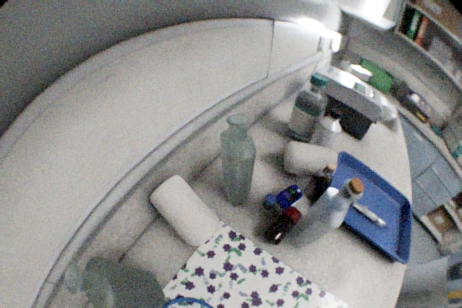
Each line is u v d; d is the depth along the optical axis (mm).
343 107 396
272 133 439
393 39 465
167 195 244
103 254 242
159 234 317
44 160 84
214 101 236
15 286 72
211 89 211
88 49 74
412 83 638
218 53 169
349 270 273
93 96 95
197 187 362
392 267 262
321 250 296
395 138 478
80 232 190
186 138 289
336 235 307
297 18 255
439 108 532
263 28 182
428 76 439
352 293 251
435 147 608
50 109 67
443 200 738
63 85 66
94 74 82
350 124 422
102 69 84
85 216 156
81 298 223
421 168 833
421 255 1018
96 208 201
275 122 462
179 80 159
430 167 742
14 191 64
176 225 255
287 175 374
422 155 762
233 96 319
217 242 306
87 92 88
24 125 53
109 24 69
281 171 379
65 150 100
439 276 249
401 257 256
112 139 140
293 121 381
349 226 296
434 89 469
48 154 85
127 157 170
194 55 147
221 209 339
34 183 82
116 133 140
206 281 275
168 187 244
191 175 357
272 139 427
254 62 237
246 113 387
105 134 129
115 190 218
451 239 764
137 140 169
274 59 275
